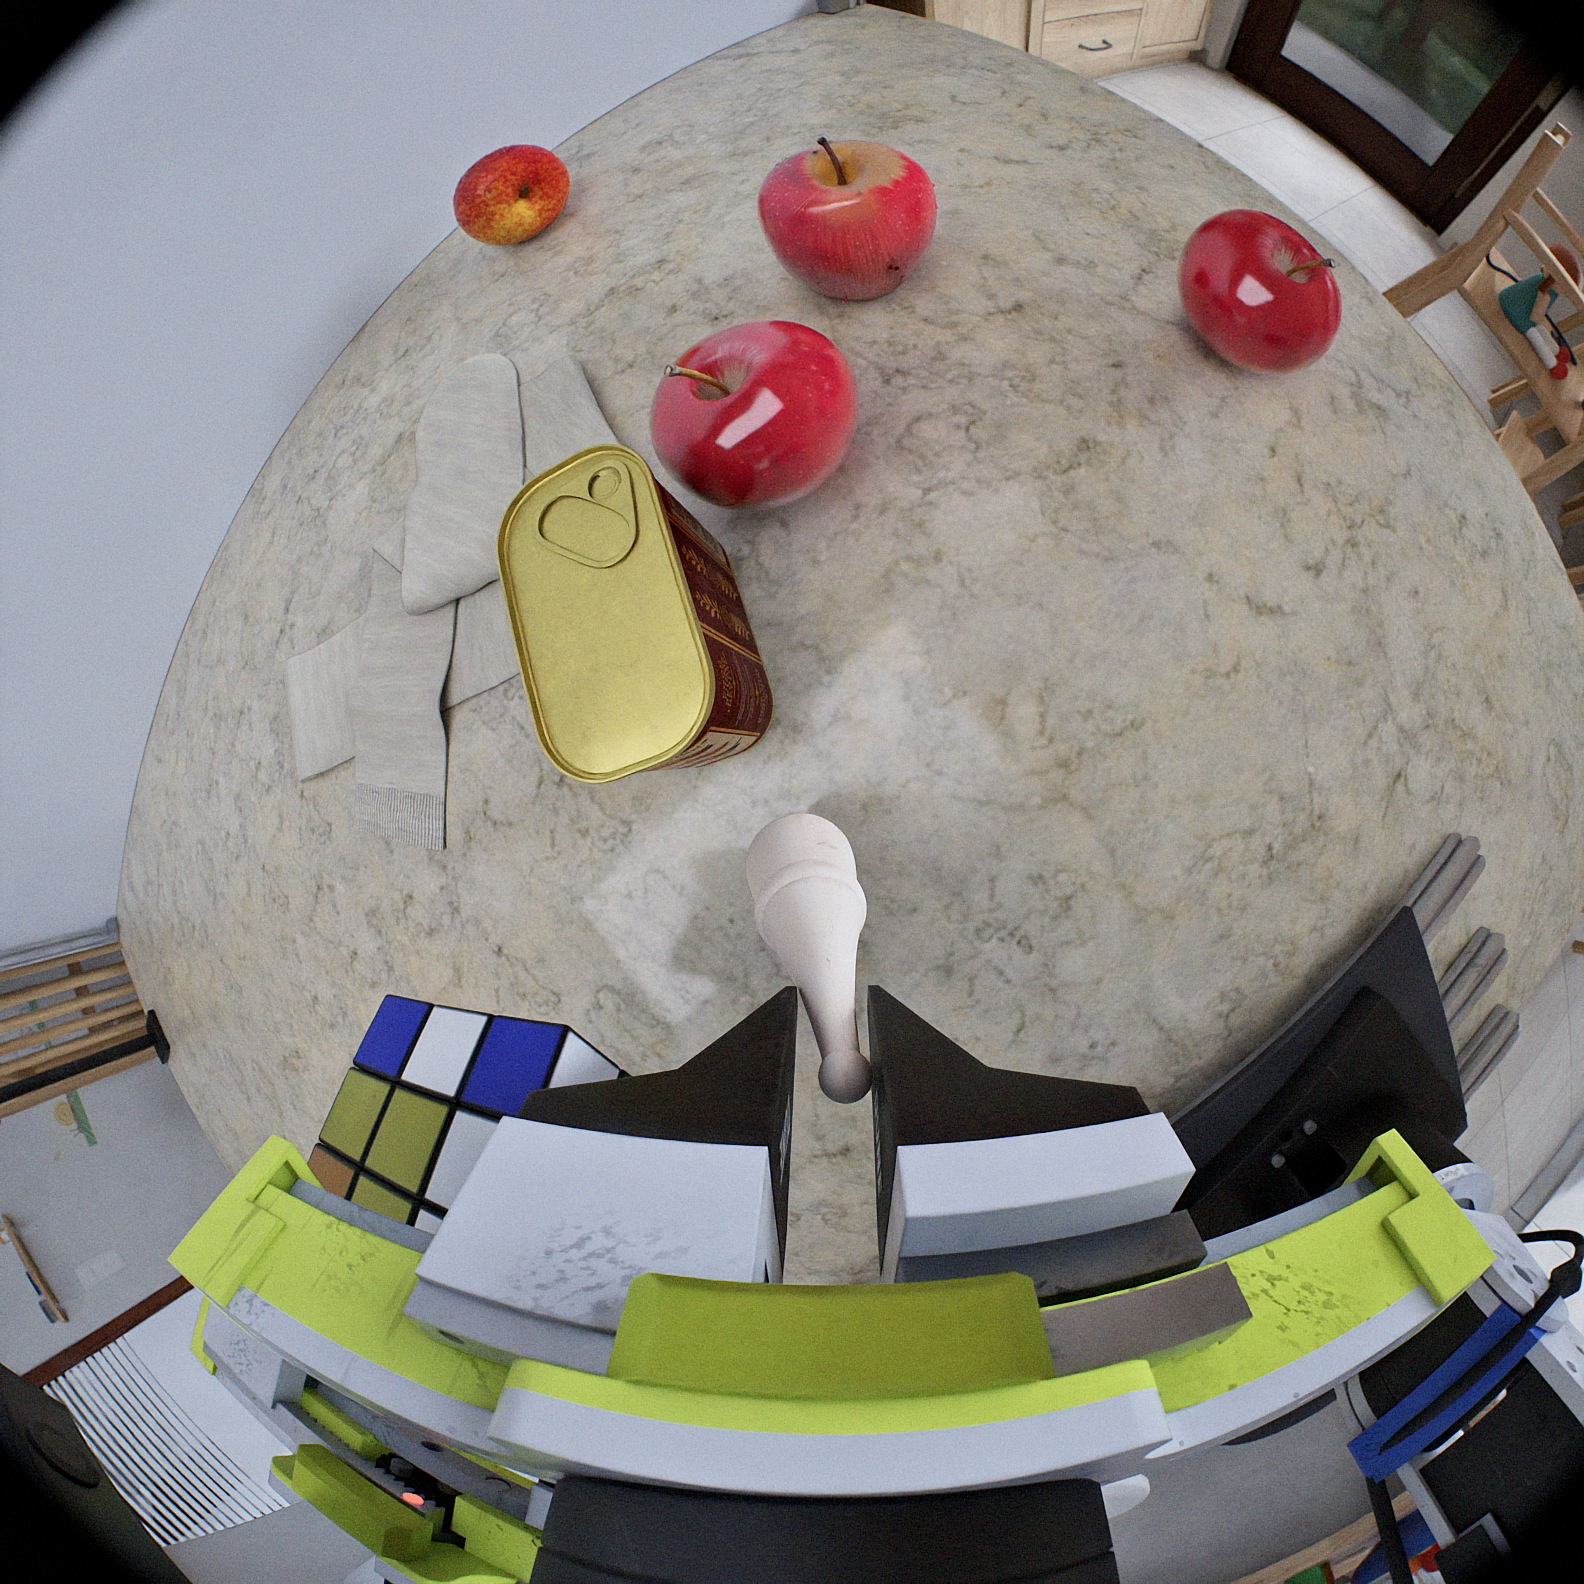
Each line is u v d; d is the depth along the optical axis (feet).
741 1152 0.208
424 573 0.800
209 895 1.103
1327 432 0.569
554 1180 0.186
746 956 0.788
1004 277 0.652
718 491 0.587
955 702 0.717
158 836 1.185
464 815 0.867
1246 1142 0.559
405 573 0.802
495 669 0.830
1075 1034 0.710
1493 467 0.471
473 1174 0.181
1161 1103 0.688
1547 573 0.455
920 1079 0.267
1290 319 0.413
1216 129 2.260
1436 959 0.576
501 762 0.845
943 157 0.640
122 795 1.181
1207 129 2.288
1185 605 0.650
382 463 0.880
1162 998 0.684
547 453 0.772
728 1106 0.245
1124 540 0.660
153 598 0.922
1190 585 0.646
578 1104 0.238
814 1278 0.810
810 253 0.555
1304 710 0.622
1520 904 0.520
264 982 1.058
